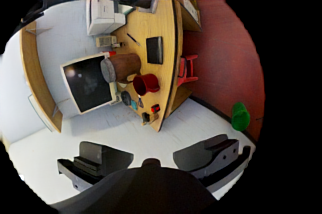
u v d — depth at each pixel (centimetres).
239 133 21.9
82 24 36.4
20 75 19.5
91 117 64.3
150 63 32.8
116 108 73.2
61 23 26.2
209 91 60.6
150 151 39.0
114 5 22.3
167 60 25.3
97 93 52.6
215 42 34.8
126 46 41.7
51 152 31.2
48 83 41.0
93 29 31.7
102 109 72.9
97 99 54.5
